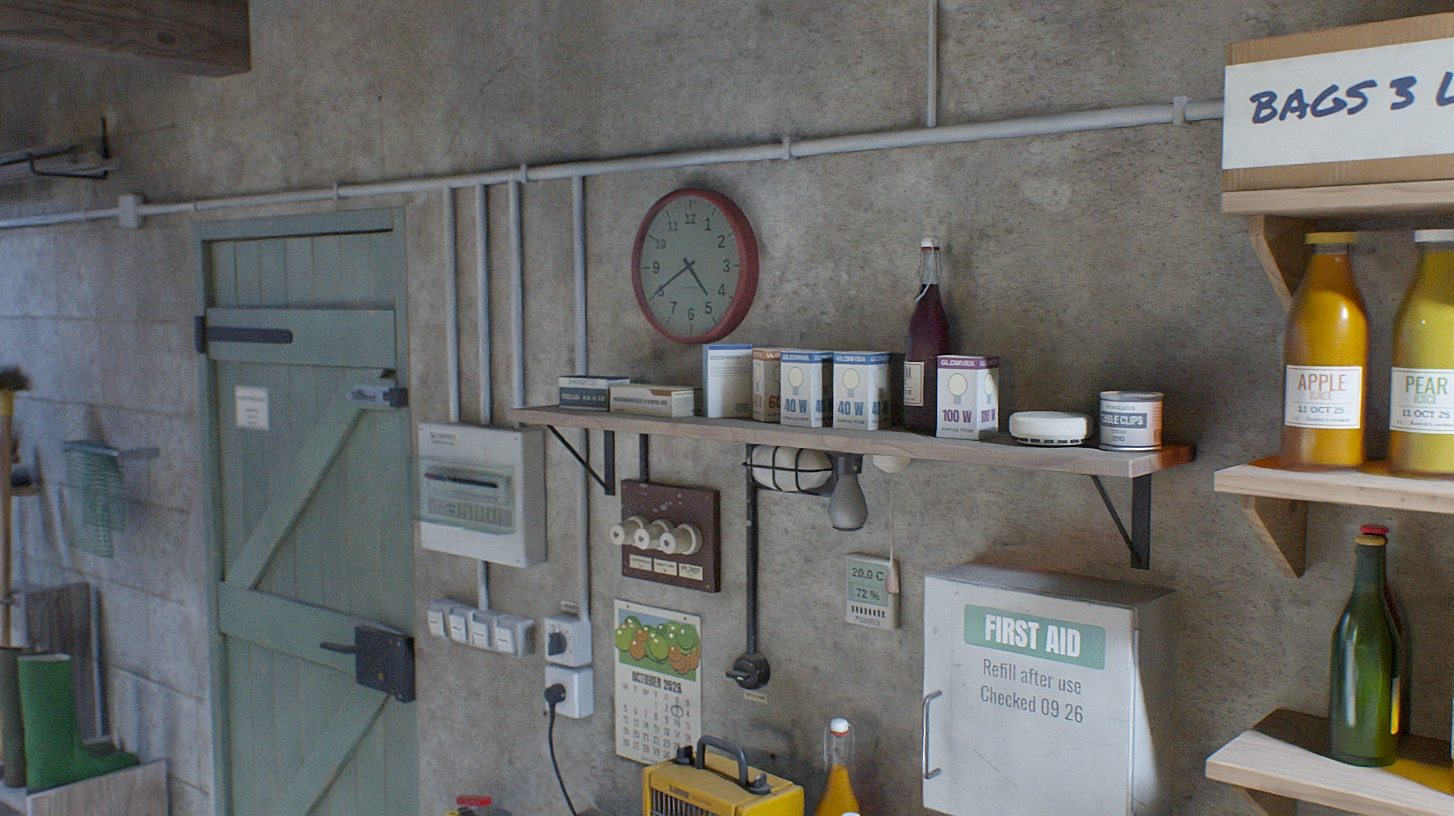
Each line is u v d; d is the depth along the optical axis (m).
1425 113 1.270
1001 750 1.737
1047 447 1.654
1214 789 1.694
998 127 1.800
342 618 2.995
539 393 2.498
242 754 3.382
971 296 1.875
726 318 2.129
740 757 1.977
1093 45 1.730
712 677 2.256
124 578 3.706
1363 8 1.515
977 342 1.874
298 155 2.980
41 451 4.015
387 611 2.916
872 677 2.035
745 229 2.114
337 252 2.946
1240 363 1.634
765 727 2.186
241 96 3.121
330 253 2.964
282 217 3.038
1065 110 1.762
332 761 3.068
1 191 4.073
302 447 3.096
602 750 2.452
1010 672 1.720
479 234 2.543
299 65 2.951
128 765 3.548
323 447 3.000
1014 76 1.807
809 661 2.115
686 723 2.298
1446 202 1.261
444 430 2.597
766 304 2.121
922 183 1.915
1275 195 1.362
